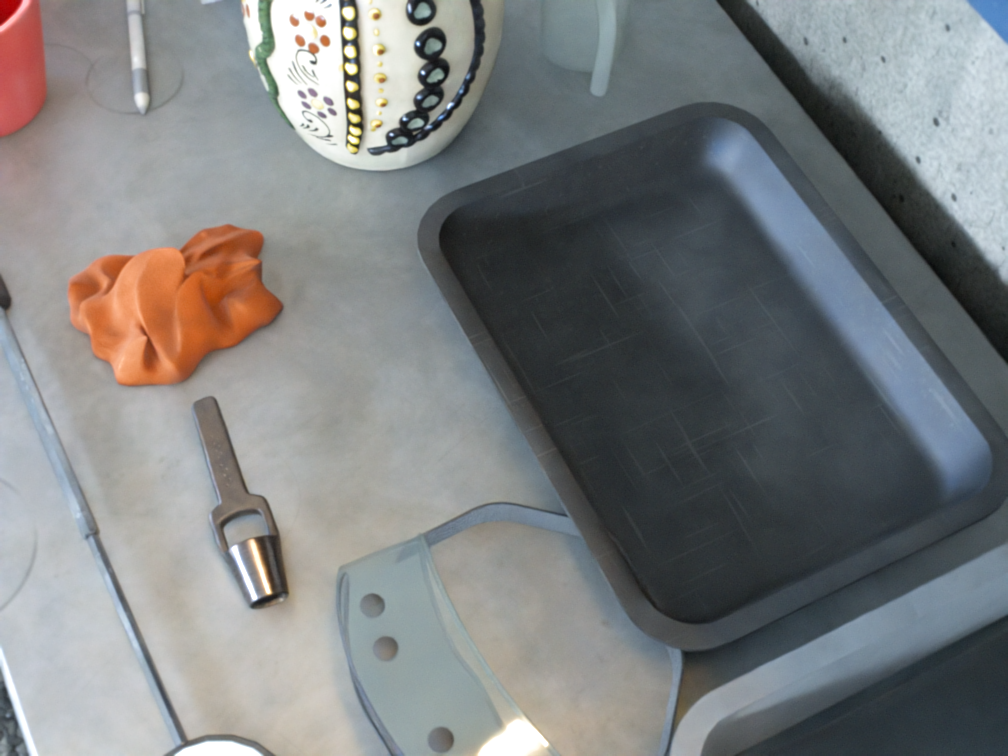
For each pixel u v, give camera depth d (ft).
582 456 2.540
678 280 2.750
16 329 2.671
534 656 2.353
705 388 2.621
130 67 3.032
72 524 2.460
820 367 2.652
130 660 2.332
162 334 2.575
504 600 2.405
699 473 2.527
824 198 2.883
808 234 2.718
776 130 2.977
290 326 2.688
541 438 2.423
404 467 2.535
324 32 2.484
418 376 2.636
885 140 2.931
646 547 2.448
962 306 2.905
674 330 2.688
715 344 2.673
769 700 2.011
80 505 2.431
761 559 2.441
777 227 2.790
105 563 2.381
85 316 2.603
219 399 2.600
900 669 2.218
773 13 3.144
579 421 2.578
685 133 2.829
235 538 2.454
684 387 2.622
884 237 2.834
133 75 2.984
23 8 2.684
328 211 2.836
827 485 2.520
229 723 2.280
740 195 2.854
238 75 3.025
